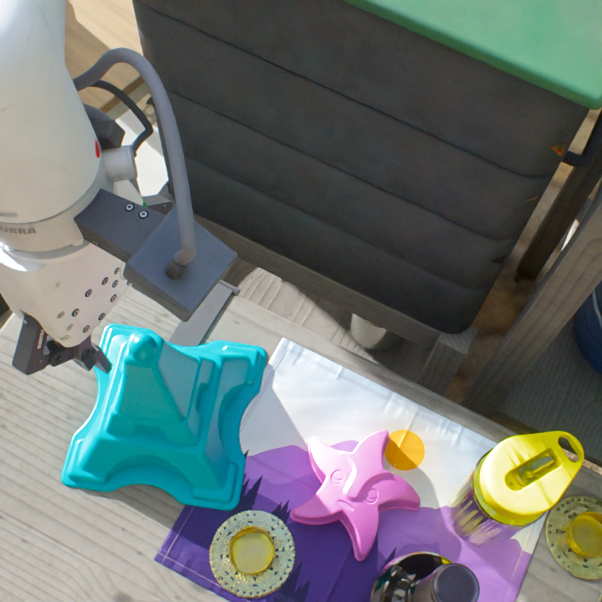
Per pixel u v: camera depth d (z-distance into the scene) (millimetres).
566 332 1167
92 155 411
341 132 733
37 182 383
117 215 417
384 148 723
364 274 936
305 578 741
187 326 835
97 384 802
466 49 577
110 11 1031
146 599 722
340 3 603
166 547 742
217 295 853
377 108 682
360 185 789
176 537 746
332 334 1298
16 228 411
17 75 333
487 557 764
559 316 820
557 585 760
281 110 747
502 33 579
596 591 761
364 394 822
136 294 847
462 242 790
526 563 765
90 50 1002
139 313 839
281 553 748
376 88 662
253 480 775
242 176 879
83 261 470
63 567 727
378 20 599
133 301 844
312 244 933
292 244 956
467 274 834
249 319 847
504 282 1480
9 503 747
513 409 1109
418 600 502
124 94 488
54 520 744
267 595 732
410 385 832
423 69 620
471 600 457
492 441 813
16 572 722
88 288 491
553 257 1508
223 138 832
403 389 829
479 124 642
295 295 1322
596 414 1117
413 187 752
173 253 409
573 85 565
